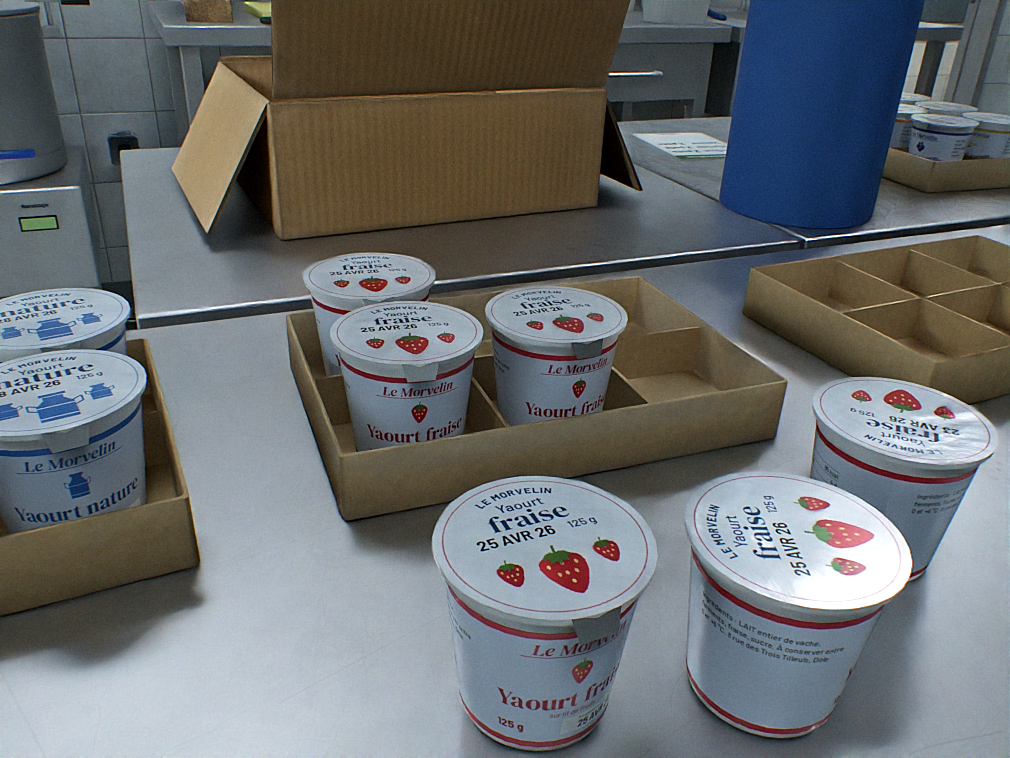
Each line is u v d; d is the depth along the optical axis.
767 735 0.277
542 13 0.692
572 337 0.387
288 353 0.518
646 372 0.498
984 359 0.478
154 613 0.319
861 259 0.628
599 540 0.263
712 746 0.275
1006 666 0.312
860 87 0.735
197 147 0.791
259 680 0.292
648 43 2.235
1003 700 0.297
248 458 0.414
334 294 0.421
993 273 0.669
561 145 0.779
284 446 0.425
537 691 0.252
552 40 0.714
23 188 1.895
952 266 0.613
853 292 0.605
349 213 0.717
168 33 1.768
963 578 0.355
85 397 0.321
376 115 0.691
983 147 0.956
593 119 0.782
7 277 1.952
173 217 0.748
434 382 0.368
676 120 1.254
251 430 0.437
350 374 0.375
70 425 0.303
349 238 0.715
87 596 0.325
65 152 2.072
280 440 0.430
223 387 0.476
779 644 0.254
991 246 0.666
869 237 0.795
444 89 0.706
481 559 0.252
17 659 0.296
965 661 0.313
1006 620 0.333
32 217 1.917
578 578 0.247
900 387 0.363
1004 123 0.935
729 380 0.481
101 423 0.313
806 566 0.255
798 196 0.782
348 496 0.366
